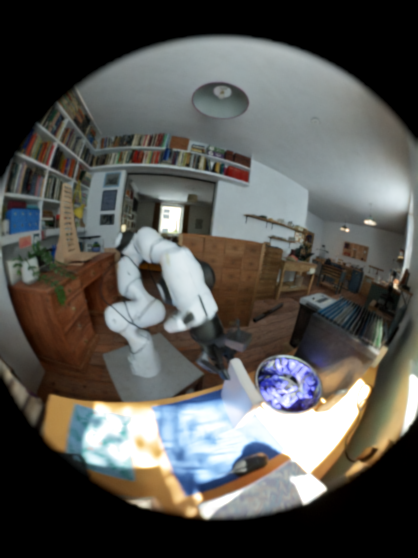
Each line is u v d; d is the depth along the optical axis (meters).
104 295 1.356
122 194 1.659
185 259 0.308
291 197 2.786
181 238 1.251
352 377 0.236
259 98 0.659
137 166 1.446
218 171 1.907
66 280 0.622
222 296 1.549
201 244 1.321
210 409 0.308
